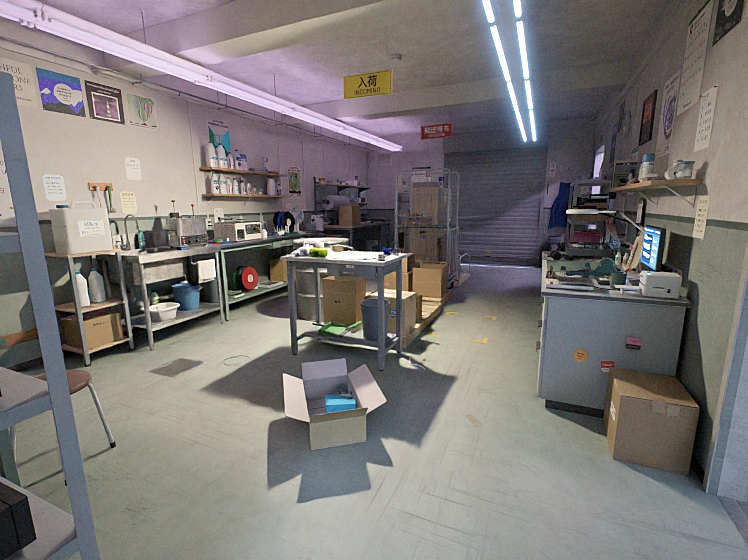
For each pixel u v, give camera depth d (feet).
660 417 5.706
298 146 19.914
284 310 15.009
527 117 16.213
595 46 11.726
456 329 12.474
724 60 5.862
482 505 5.191
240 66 13.016
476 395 8.168
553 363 7.398
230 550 4.561
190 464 6.095
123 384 8.889
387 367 9.631
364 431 6.578
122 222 11.818
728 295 5.200
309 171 21.004
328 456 6.245
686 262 6.761
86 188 10.822
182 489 5.557
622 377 6.458
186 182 13.832
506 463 6.022
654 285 6.535
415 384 8.703
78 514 2.852
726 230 5.393
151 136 12.489
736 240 5.098
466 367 9.571
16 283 9.515
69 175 10.412
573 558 4.402
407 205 26.865
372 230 24.978
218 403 7.974
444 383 8.733
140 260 10.372
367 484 5.609
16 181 2.381
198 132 14.158
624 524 4.856
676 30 8.303
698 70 6.848
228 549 4.574
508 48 8.917
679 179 6.437
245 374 9.335
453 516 5.015
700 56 6.804
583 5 9.272
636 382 6.274
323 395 8.061
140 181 12.254
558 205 22.869
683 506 5.130
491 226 24.651
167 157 13.069
